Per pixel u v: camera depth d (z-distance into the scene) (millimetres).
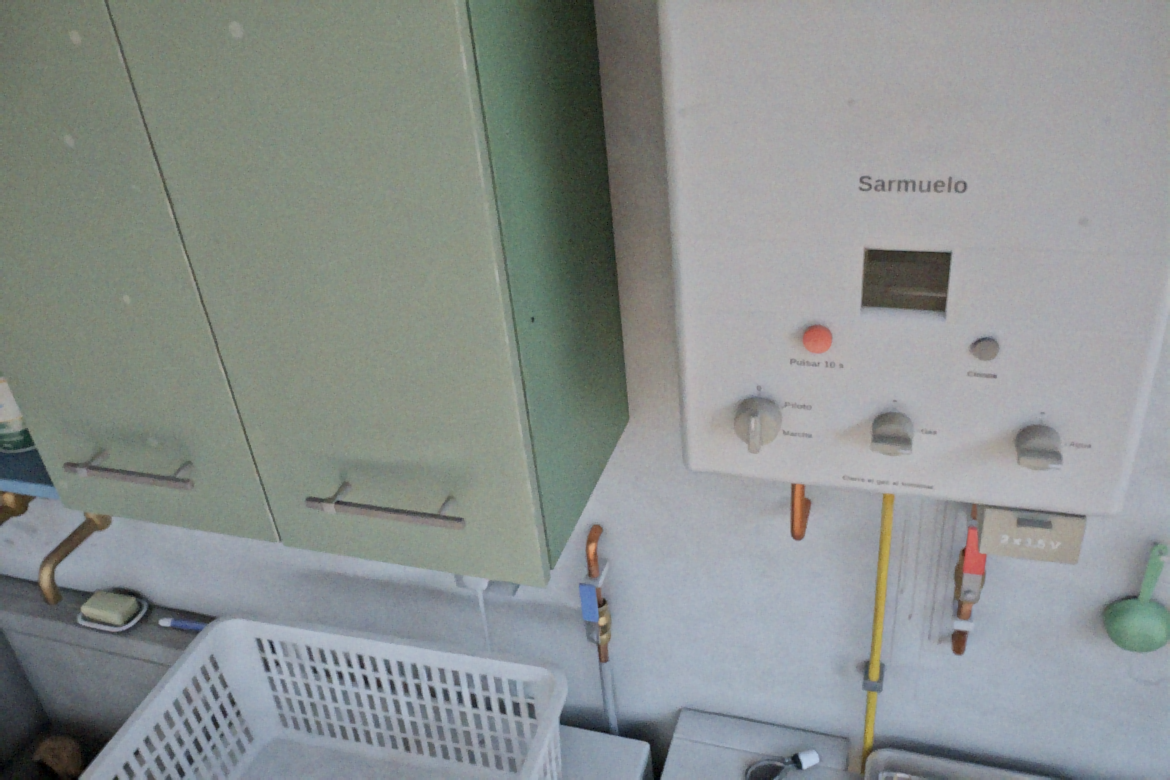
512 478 826
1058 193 627
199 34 698
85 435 983
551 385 850
